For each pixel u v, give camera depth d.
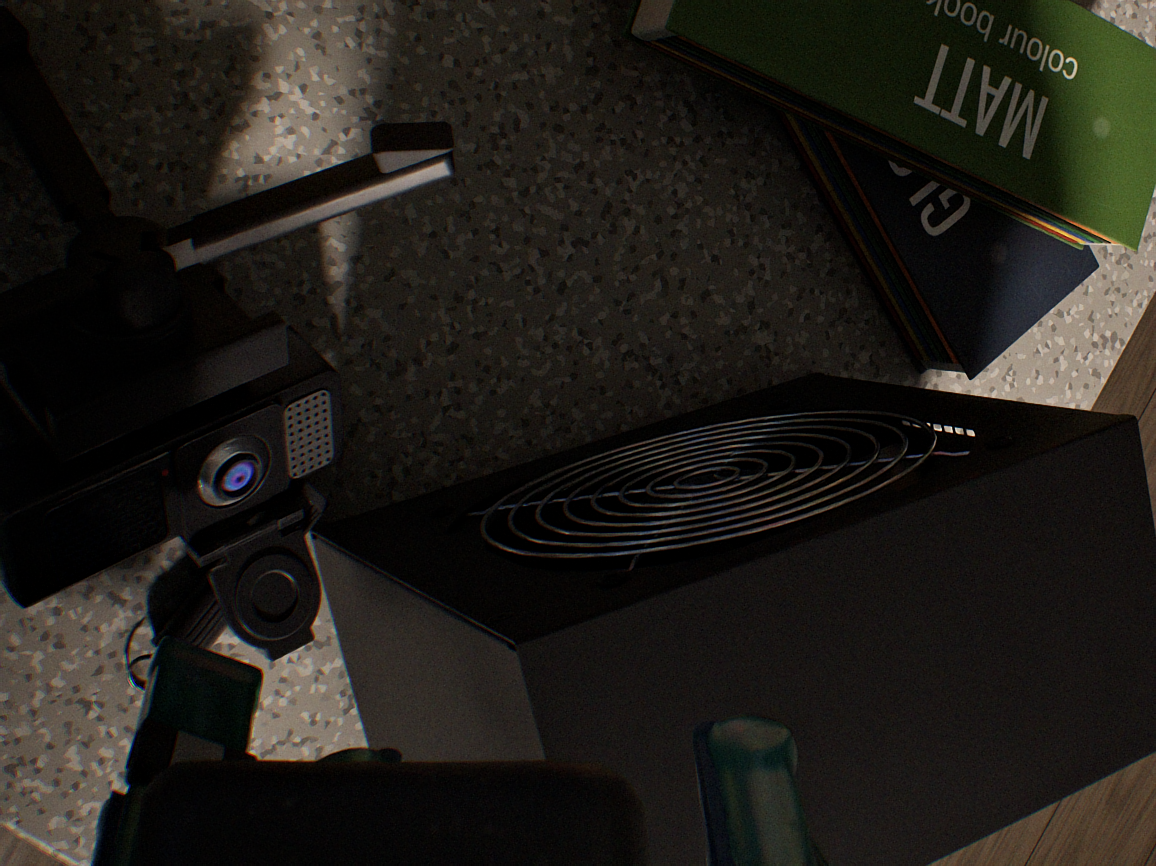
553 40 0.519
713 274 0.551
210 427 0.426
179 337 0.409
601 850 0.079
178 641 0.391
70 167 0.409
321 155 0.482
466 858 0.078
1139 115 0.570
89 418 0.389
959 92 0.531
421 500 0.493
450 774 0.080
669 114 0.541
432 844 0.078
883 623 0.409
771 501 0.429
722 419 0.528
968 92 0.533
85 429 0.390
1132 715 0.452
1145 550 0.452
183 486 0.425
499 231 0.512
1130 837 1.886
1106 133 0.563
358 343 0.490
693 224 0.547
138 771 0.345
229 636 0.470
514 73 0.513
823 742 0.401
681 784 0.381
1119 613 0.448
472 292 0.508
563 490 0.476
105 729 0.450
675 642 0.380
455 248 0.505
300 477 0.458
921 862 0.417
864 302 0.582
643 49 0.536
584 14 0.525
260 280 0.473
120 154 0.450
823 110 0.518
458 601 0.393
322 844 0.077
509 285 0.514
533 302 0.519
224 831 0.076
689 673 0.382
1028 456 0.431
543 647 0.363
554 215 0.522
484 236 0.510
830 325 0.575
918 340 0.583
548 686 0.363
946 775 0.420
